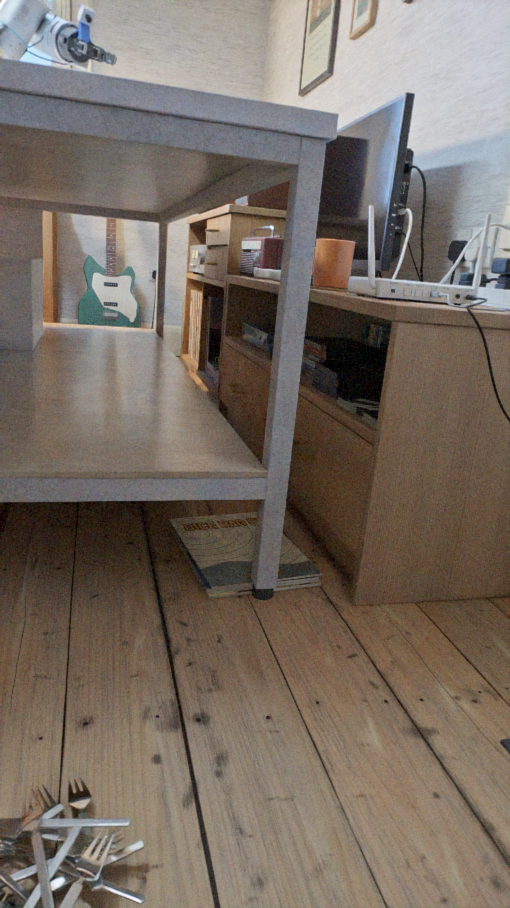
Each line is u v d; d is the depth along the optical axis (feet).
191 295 9.630
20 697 2.468
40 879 1.648
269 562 3.292
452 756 2.368
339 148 5.702
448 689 2.758
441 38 5.084
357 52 6.715
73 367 5.386
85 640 2.866
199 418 4.040
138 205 7.210
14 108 2.375
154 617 3.102
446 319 2.956
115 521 4.171
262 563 3.283
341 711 2.558
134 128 2.498
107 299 10.270
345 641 3.047
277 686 2.673
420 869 1.902
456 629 3.245
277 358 2.978
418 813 2.101
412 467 3.190
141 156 3.629
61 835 1.824
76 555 3.654
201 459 3.208
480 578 3.536
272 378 3.057
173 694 2.566
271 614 3.226
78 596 3.224
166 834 1.940
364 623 3.220
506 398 3.201
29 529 3.934
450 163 4.935
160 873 1.816
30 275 5.834
